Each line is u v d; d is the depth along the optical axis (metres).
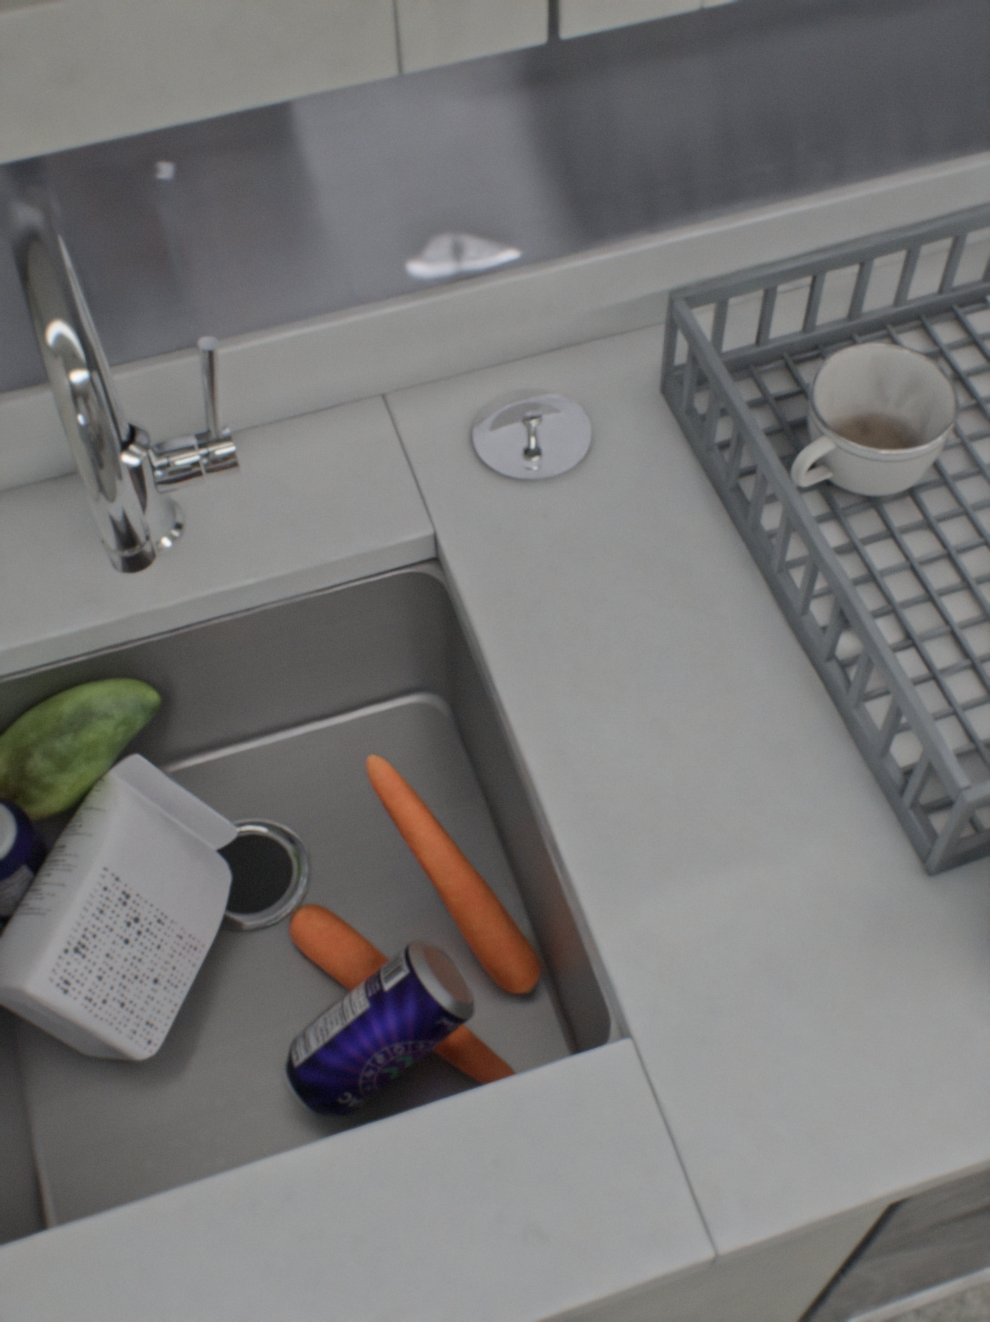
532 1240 0.795
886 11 0.977
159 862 1.017
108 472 0.730
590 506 1.047
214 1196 0.809
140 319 0.986
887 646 0.872
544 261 1.058
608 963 0.875
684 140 1.010
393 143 0.938
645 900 0.894
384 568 1.052
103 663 1.034
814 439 1.008
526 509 1.046
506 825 1.074
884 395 1.049
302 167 0.931
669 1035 0.852
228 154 0.907
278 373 1.050
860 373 1.038
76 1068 1.032
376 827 1.124
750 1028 0.853
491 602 1.006
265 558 1.027
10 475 1.047
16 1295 0.784
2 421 1.006
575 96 0.953
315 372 1.061
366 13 0.486
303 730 1.167
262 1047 1.038
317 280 1.007
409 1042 0.962
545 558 1.024
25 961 0.954
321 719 1.169
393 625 1.105
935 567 1.017
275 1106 1.017
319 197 0.953
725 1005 0.861
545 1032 1.041
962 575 1.004
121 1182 0.992
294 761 1.153
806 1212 0.801
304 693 1.137
